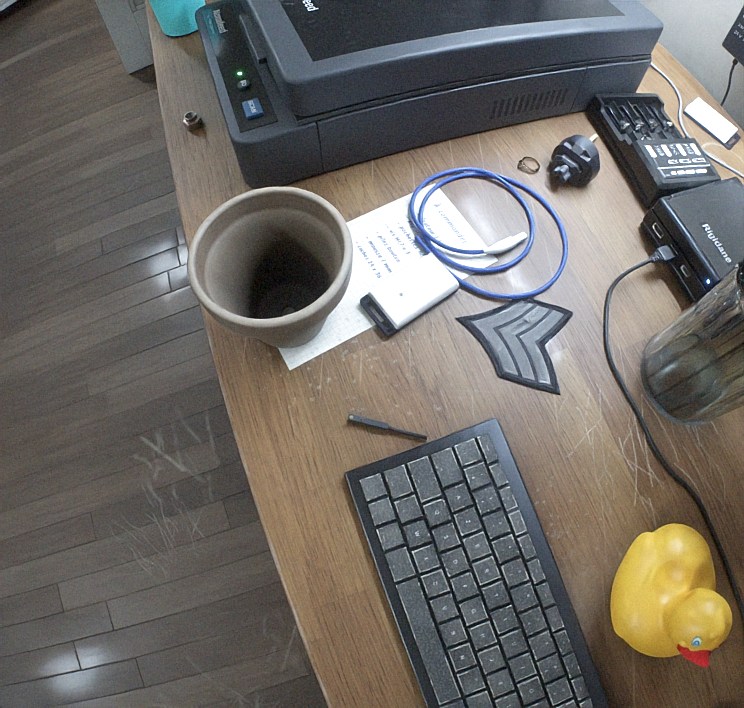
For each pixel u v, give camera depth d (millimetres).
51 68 1707
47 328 1221
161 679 896
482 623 306
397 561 325
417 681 296
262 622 954
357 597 324
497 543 325
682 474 353
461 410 376
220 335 401
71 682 878
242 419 374
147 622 945
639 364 390
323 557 335
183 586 980
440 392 382
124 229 1344
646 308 411
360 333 401
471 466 348
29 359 1185
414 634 305
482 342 396
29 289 1271
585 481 354
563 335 400
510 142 486
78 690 872
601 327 403
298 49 374
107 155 1469
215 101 514
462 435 357
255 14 401
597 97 479
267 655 927
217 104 512
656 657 299
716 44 521
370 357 393
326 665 305
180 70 542
